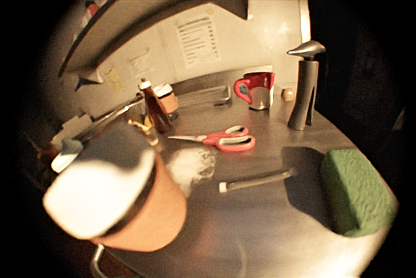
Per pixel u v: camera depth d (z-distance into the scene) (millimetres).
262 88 254
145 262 79
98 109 839
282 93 298
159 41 479
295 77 513
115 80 641
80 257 491
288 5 271
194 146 235
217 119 308
